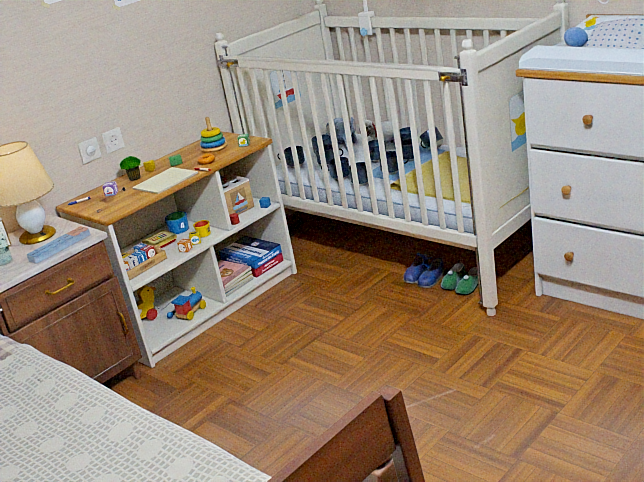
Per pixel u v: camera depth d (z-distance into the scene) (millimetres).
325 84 3086
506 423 2487
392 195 3199
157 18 3228
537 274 3052
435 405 2621
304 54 3773
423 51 3502
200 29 3390
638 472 2219
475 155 2749
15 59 2835
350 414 1195
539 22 2888
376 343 2994
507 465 2328
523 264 3327
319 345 3044
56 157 3020
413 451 1276
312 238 3873
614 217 2708
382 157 3051
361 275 3471
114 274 2961
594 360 2690
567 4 2994
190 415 2789
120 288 2869
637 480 2194
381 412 1228
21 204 2688
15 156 2666
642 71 2433
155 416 1853
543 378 2651
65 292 2709
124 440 1789
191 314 3232
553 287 3054
